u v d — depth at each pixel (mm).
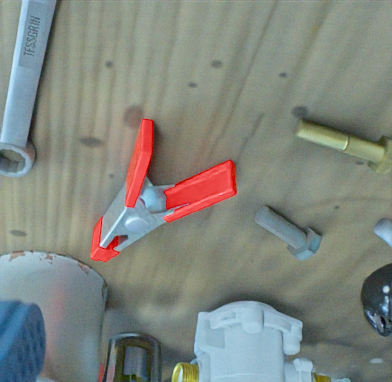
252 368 388
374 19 219
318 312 426
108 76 261
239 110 269
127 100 272
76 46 248
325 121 268
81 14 234
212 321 413
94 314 396
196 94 264
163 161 305
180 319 461
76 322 377
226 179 296
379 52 231
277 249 363
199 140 289
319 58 238
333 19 222
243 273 392
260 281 398
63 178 327
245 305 396
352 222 331
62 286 384
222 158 298
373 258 359
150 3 226
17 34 239
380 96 251
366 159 270
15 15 238
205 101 267
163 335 490
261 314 391
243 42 237
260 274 390
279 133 278
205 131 283
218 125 279
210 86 259
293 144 283
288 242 333
